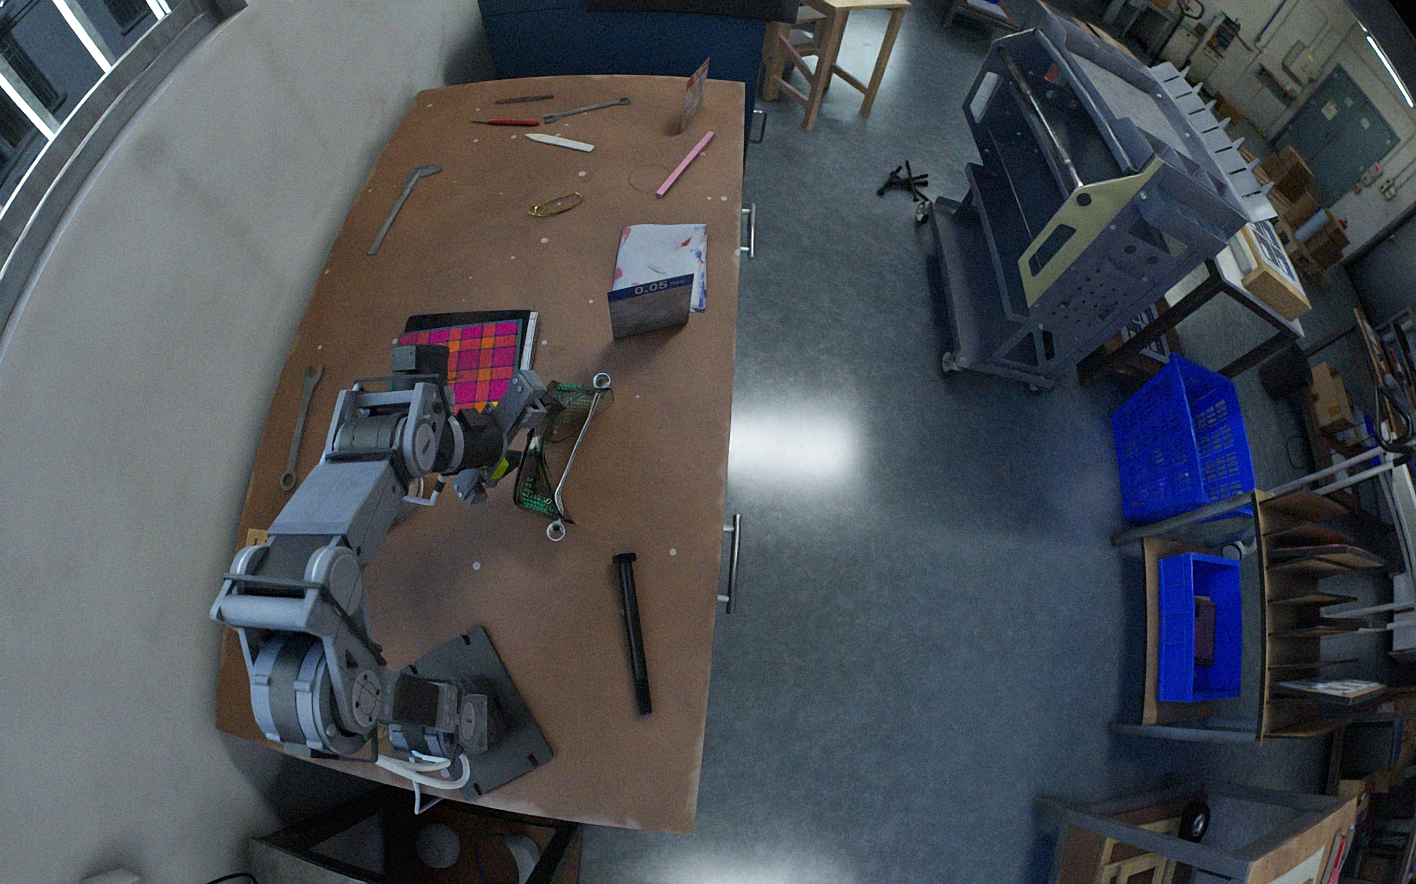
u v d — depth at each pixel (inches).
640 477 26.47
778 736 53.93
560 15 32.53
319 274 30.37
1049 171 46.69
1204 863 24.23
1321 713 50.71
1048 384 56.12
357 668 11.78
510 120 31.57
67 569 14.24
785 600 56.71
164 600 20.80
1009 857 50.33
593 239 29.42
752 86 39.57
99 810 14.45
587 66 38.49
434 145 31.73
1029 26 53.26
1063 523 58.38
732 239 29.41
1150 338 47.01
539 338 28.03
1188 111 24.78
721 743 53.83
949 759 53.08
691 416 27.09
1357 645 52.84
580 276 28.85
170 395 19.84
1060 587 56.78
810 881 50.63
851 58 77.18
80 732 14.27
